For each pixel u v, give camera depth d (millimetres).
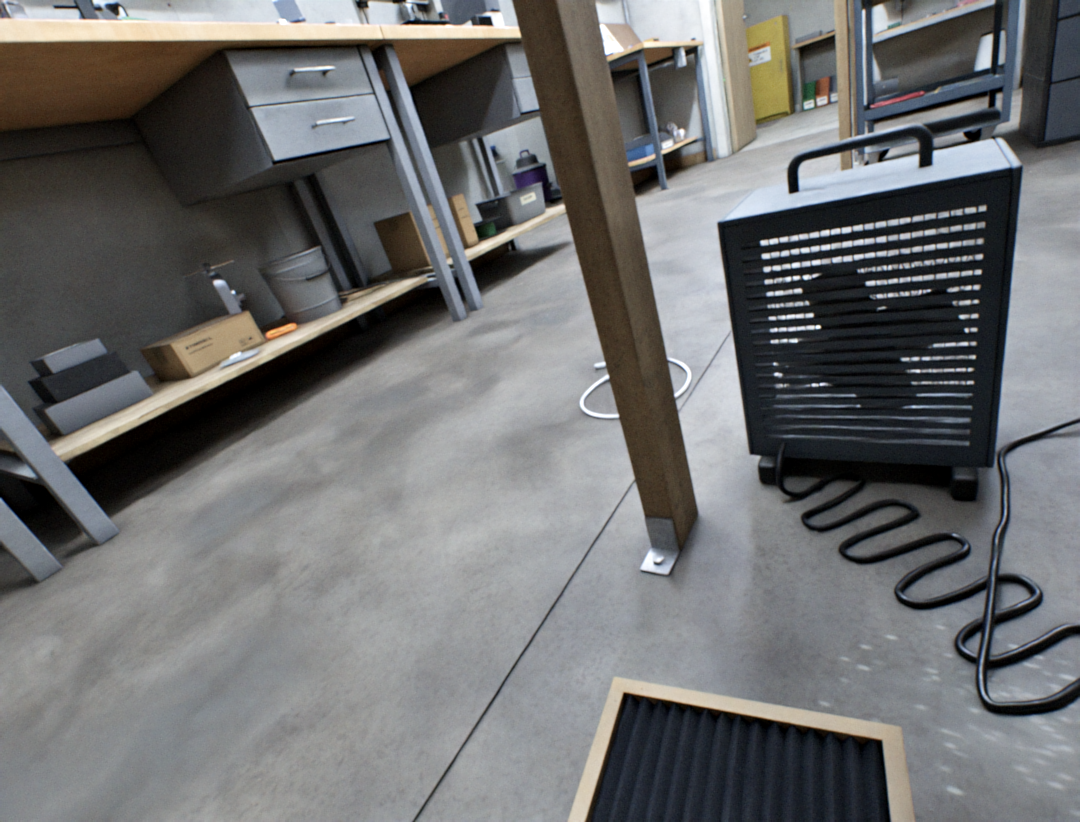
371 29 1559
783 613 514
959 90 1867
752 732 319
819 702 433
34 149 1416
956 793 357
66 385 1244
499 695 525
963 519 552
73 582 980
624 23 4337
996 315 492
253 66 1328
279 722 566
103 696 680
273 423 1488
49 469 1024
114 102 1413
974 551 515
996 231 461
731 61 4389
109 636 795
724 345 1105
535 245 3076
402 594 694
